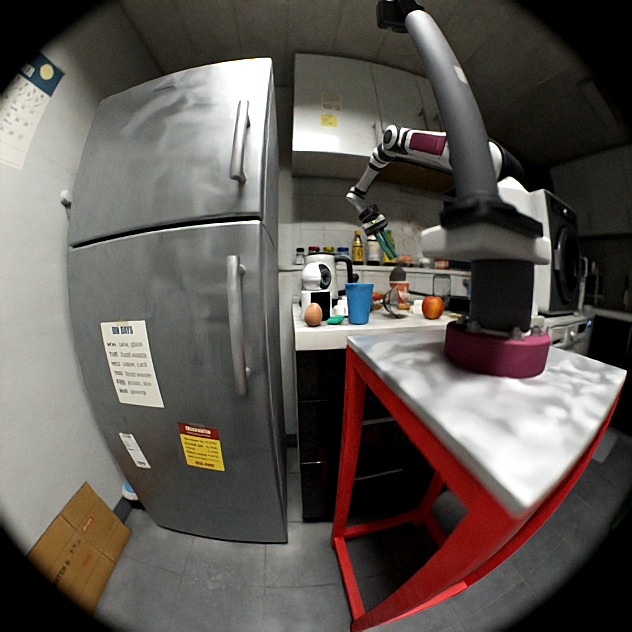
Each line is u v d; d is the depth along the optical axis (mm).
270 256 578
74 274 344
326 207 1094
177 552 412
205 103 322
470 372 221
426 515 521
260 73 319
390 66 711
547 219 540
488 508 73
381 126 755
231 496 468
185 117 323
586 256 1003
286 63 745
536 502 52
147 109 302
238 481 460
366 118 744
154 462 433
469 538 75
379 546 507
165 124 320
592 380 119
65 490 265
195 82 305
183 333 395
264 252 452
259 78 322
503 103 681
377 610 133
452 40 397
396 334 426
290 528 621
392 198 1116
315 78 687
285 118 993
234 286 334
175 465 439
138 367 394
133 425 412
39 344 331
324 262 834
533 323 544
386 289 1064
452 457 123
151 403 408
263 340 416
